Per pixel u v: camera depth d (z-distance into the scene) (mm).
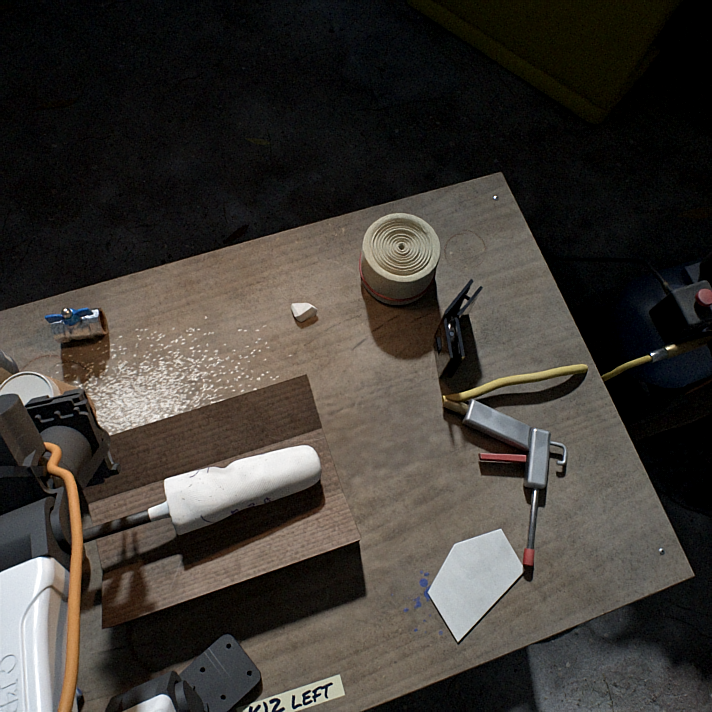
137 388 887
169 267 951
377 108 2058
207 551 792
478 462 872
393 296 915
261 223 1896
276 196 1930
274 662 777
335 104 2057
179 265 953
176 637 782
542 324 945
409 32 2175
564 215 1951
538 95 2105
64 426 633
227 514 769
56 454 555
